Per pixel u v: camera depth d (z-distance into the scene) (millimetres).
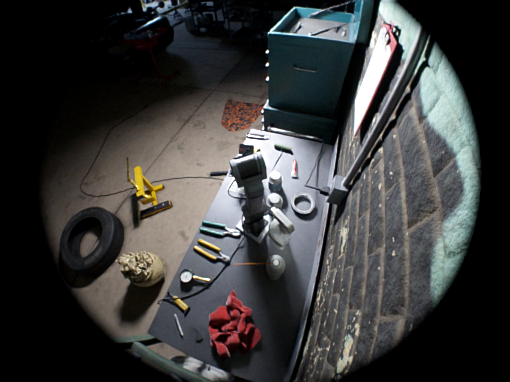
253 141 1186
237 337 589
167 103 3026
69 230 1604
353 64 1243
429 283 169
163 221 1854
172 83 3403
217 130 2588
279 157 1103
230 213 913
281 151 1129
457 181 170
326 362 348
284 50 968
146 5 9637
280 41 938
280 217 623
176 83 3393
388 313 224
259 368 567
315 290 686
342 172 810
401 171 313
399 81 331
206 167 2226
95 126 2811
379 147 442
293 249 807
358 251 399
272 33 918
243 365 574
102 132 2708
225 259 783
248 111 2793
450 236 160
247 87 3183
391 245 276
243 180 539
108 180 2173
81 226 1805
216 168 2211
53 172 2297
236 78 3377
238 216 903
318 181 999
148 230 1803
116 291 1476
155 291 1487
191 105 2953
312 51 926
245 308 659
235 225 878
